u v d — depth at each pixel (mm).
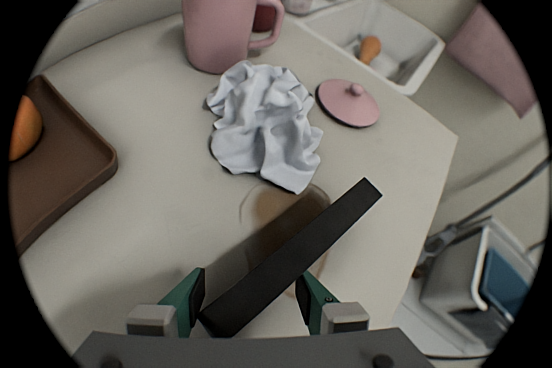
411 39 694
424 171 289
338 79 325
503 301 997
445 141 334
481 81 691
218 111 252
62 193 173
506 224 921
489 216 959
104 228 174
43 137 191
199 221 195
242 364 63
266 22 344
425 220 251
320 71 341
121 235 175
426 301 1047
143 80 256
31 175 172
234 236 196
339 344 72
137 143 216
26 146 167
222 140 220
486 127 766
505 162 787
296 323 174
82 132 200
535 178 731
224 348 69
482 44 565
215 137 220
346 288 196
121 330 144
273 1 249
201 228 192
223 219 200
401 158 290
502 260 898
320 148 266
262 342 72
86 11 228
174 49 294
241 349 69
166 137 227
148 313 81
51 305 137
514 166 771
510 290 940
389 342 72
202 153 227
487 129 768
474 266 859
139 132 222
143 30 302
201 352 66
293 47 357
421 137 322
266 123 228
